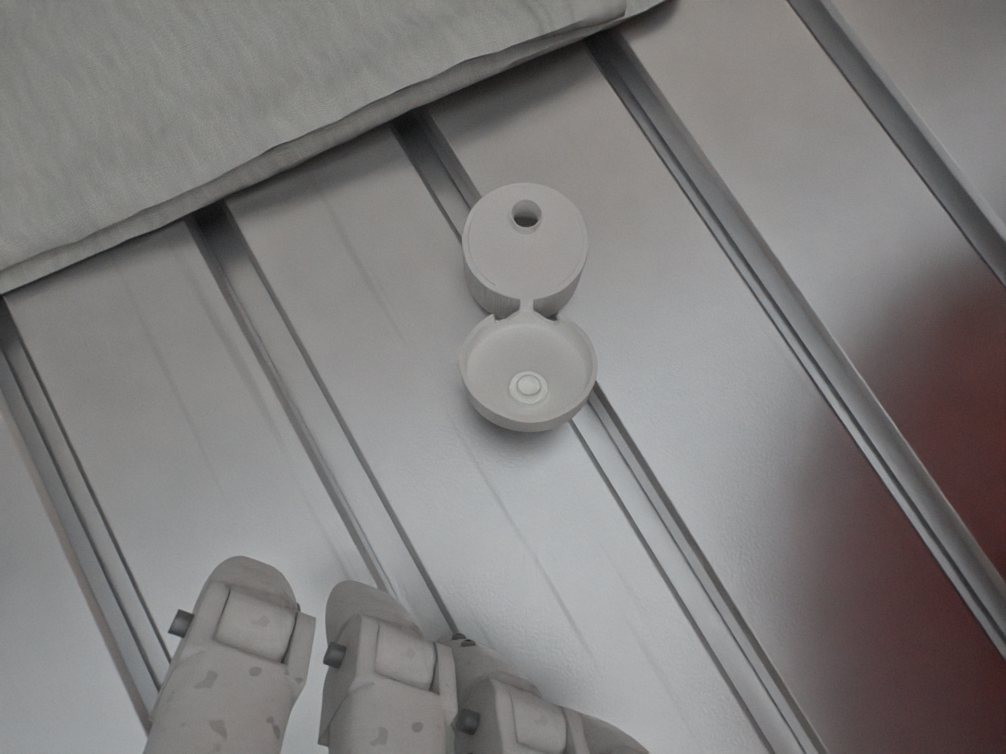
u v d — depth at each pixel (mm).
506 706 104
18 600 169
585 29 199
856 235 195
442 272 189
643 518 189
